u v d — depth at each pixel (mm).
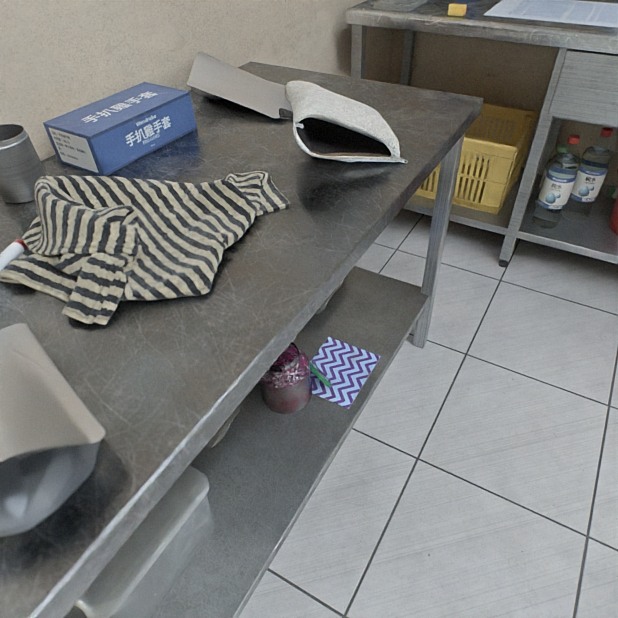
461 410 1361
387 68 2064
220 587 837
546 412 1350
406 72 2007
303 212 712
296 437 1050
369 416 1353
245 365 499
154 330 539
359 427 1328
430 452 1267
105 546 381
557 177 1570
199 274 582
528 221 1743
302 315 570
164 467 419
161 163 839
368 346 1240
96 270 554
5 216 723
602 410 1351
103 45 911
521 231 1698
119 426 448
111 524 382
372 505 1168
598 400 1377
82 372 497
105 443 435
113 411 461
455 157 1085
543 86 1856
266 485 971
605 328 1583
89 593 834
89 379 490
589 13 1380
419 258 1877
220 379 486
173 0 1014
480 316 1636
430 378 1447
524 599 1014
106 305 548
